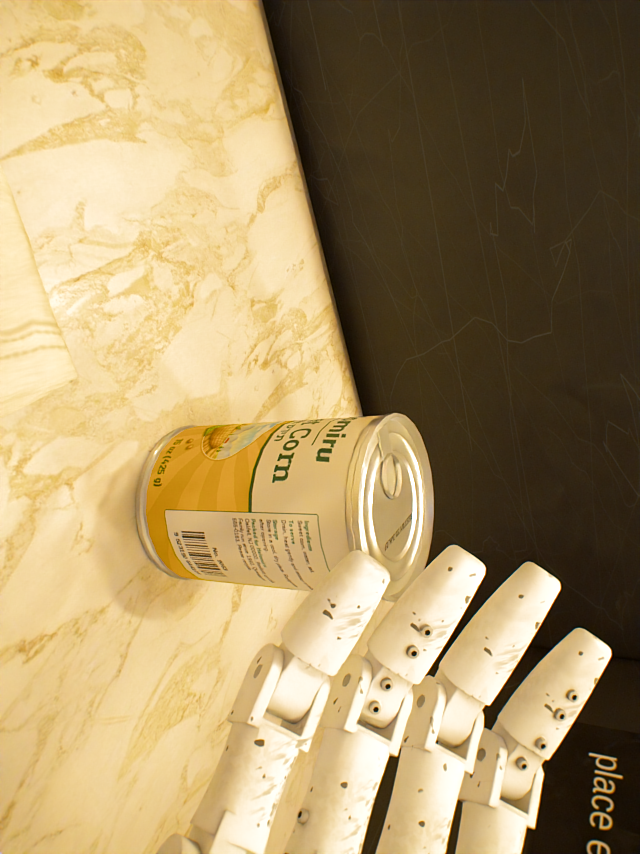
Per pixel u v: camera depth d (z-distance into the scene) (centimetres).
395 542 24.9
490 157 36.8
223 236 33.4
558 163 35.4
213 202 32.8
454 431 45.5
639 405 38.9
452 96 36.4
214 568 26.2
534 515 45.4
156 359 28.7
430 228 40.1
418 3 35.2
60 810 23.3
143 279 28.2
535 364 40.8
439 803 12.8
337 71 38.7
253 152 36.3
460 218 39.0
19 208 23.0
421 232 40.5
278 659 12.2
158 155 29.4
